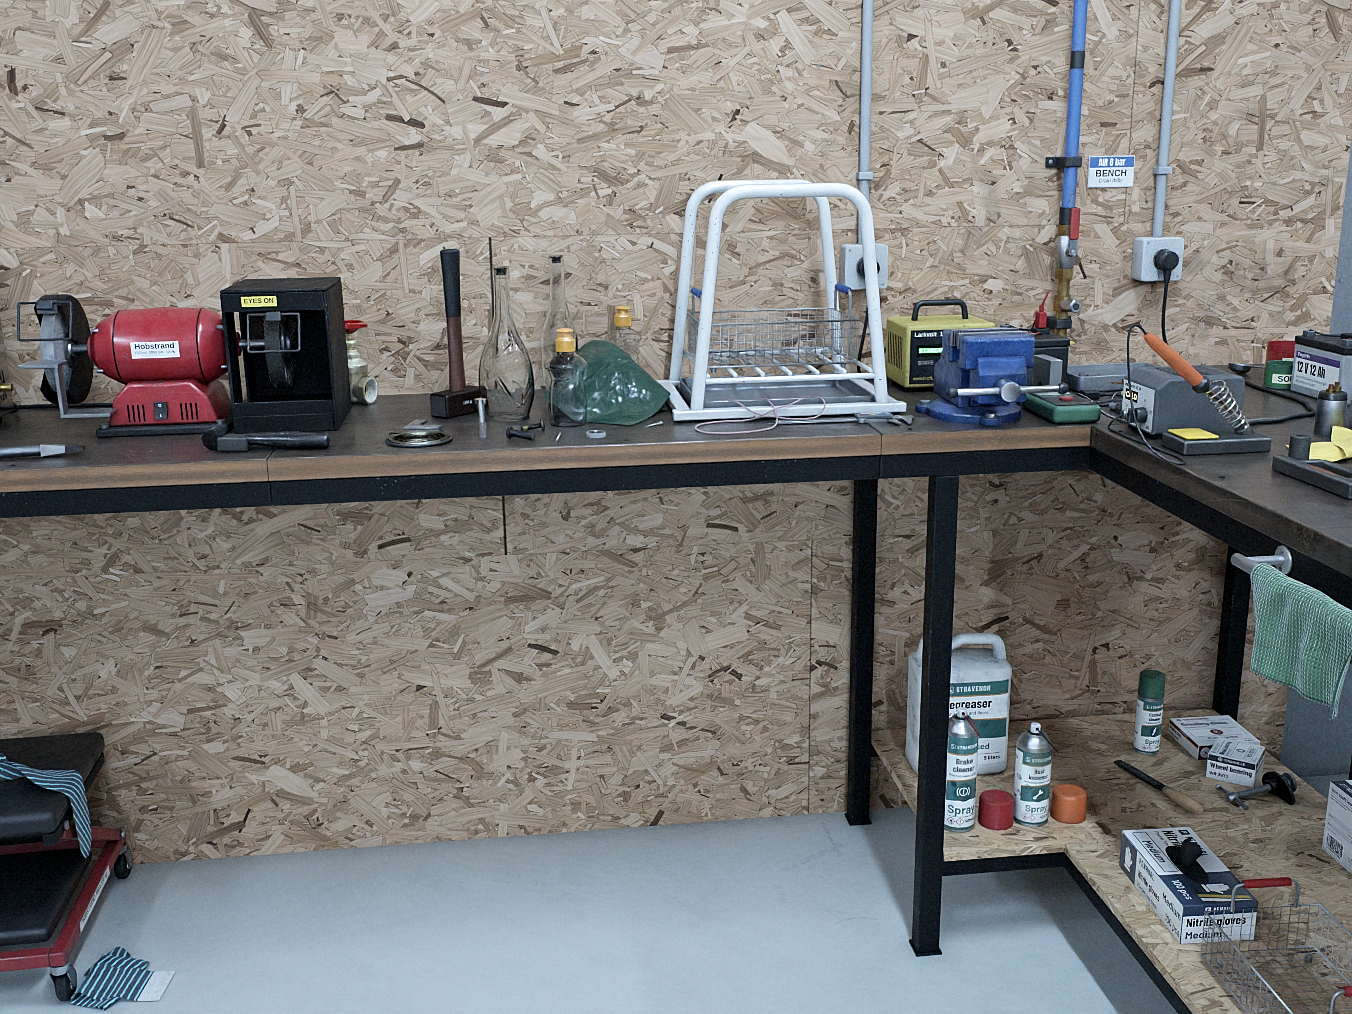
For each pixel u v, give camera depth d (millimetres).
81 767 2379
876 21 2463
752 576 2718
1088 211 2607
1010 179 2571
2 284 2393
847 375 2226
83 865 2464
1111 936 2417
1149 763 2648
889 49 2479
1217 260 2666
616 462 2060
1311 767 3006
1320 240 2682
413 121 2408
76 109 2333
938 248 2589
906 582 2764
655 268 2531
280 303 2124
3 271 2388
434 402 2273
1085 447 2156
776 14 2438
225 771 2686
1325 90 2603
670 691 2762
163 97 2346
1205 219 2641
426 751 2729
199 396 2175
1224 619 2838
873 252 2171
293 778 2709
